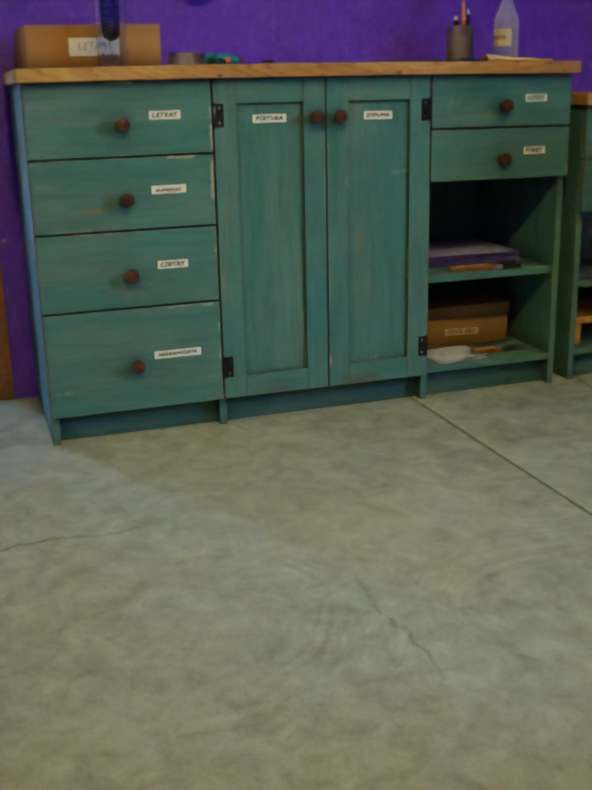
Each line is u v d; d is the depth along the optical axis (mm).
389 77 2363
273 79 2276
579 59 3006
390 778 1204
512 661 1444
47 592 1674
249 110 2286
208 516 1960
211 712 1341
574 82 3022
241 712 1340
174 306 2351
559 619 1553
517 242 2835
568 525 1883
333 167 2381
